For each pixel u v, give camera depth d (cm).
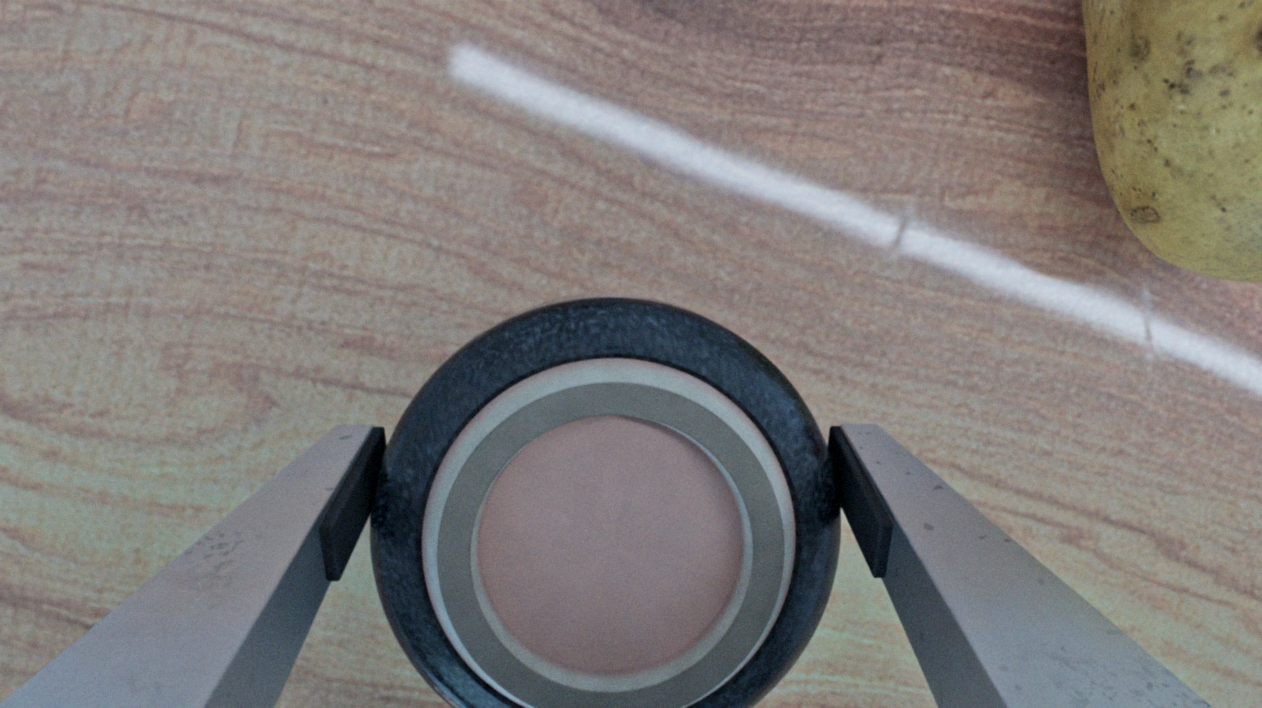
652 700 13.4
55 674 9.4
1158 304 22.9
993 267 22.5
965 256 22.4
